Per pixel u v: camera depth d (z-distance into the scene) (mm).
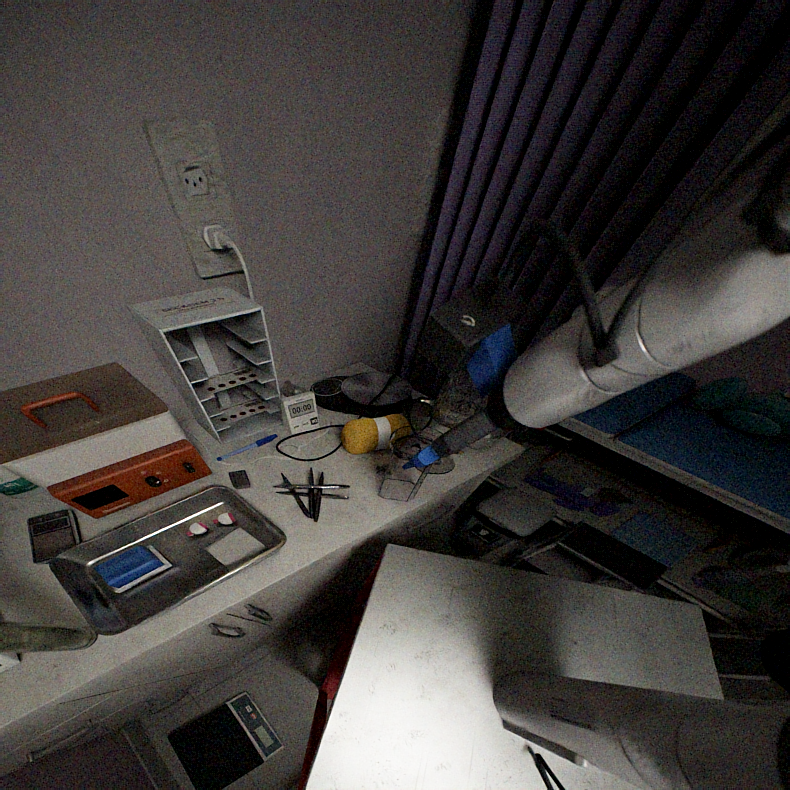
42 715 393
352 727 289
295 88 306
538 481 1236
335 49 298
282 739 1016
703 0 239
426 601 355
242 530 424
